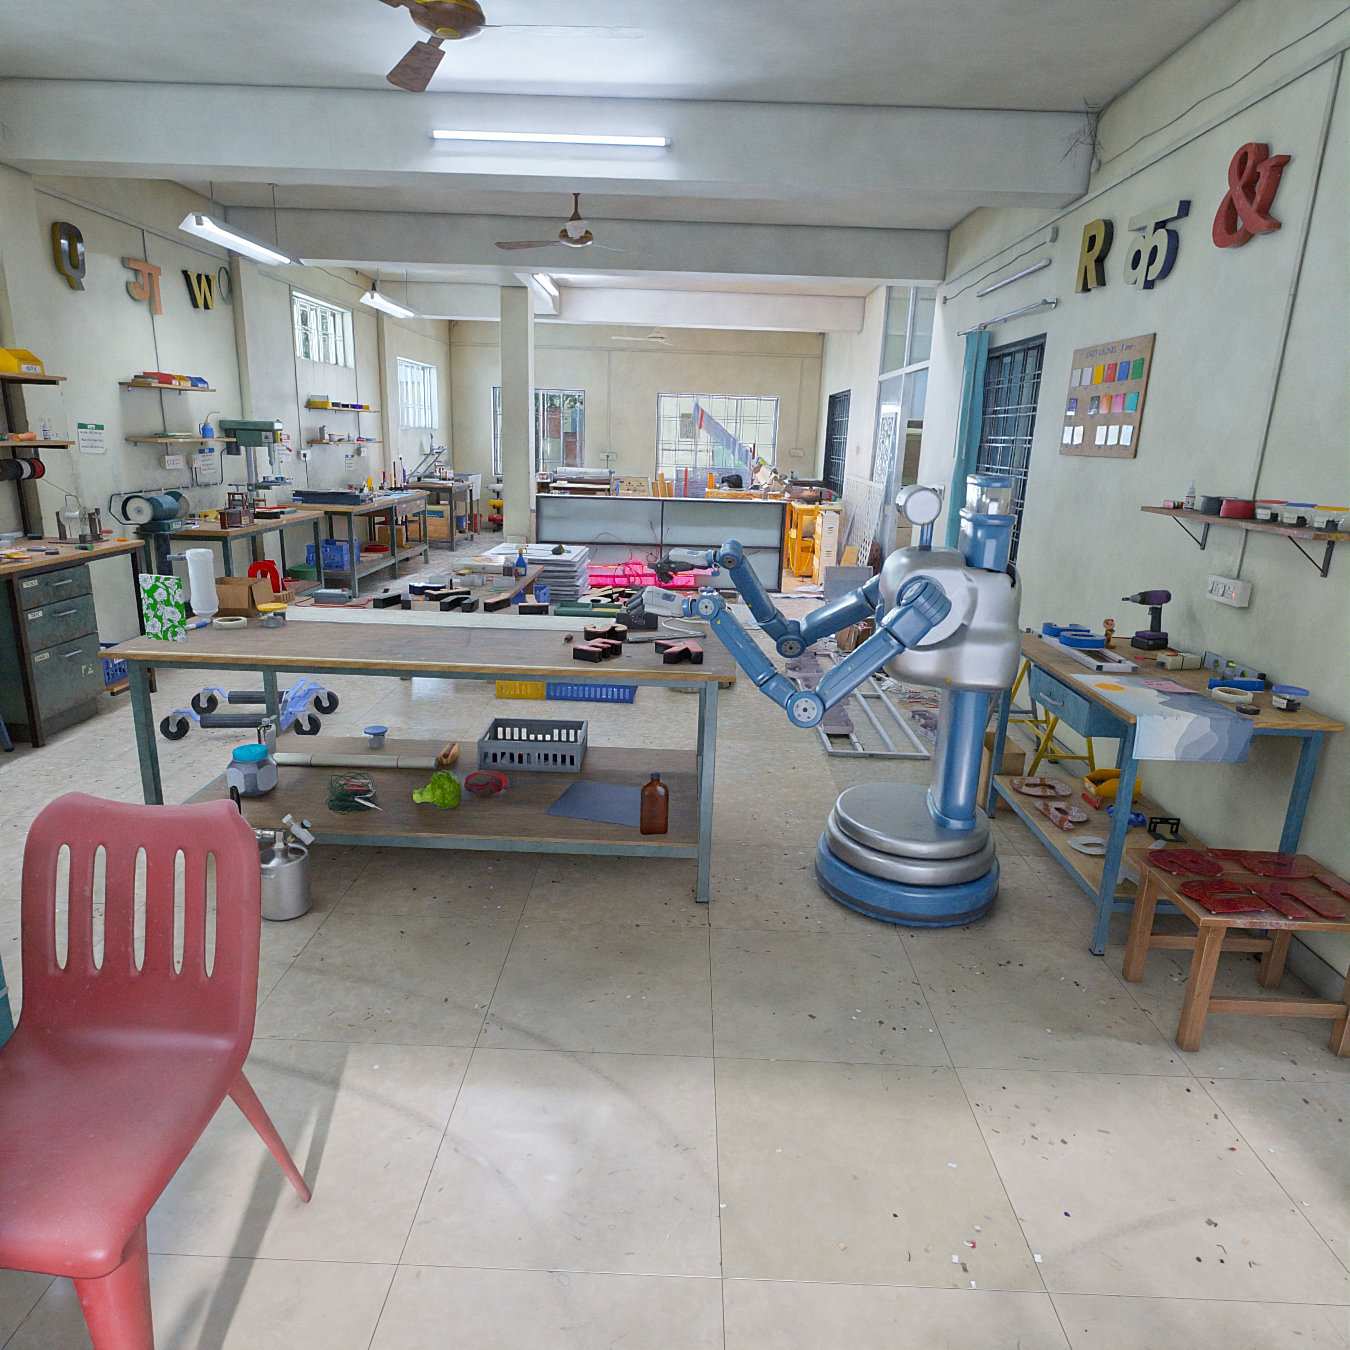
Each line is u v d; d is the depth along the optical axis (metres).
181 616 2.825
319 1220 1.720
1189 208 3.401
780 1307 1.580
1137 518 3.705
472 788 3.237
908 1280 1.640
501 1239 1.693
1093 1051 2.281
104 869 3.017
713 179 4.311
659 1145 1.930
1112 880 2.647
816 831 3.504
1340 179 2.605
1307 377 2.713
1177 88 3.519
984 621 2.680
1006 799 3.485
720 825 3.528
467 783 3.199
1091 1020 2.405
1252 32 3.050
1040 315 4.828
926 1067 2.201
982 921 2.885
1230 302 3.118
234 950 1.556
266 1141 1.624
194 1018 1.572
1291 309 2.791
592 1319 1.547
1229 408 3.100
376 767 3.433
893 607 2.720
